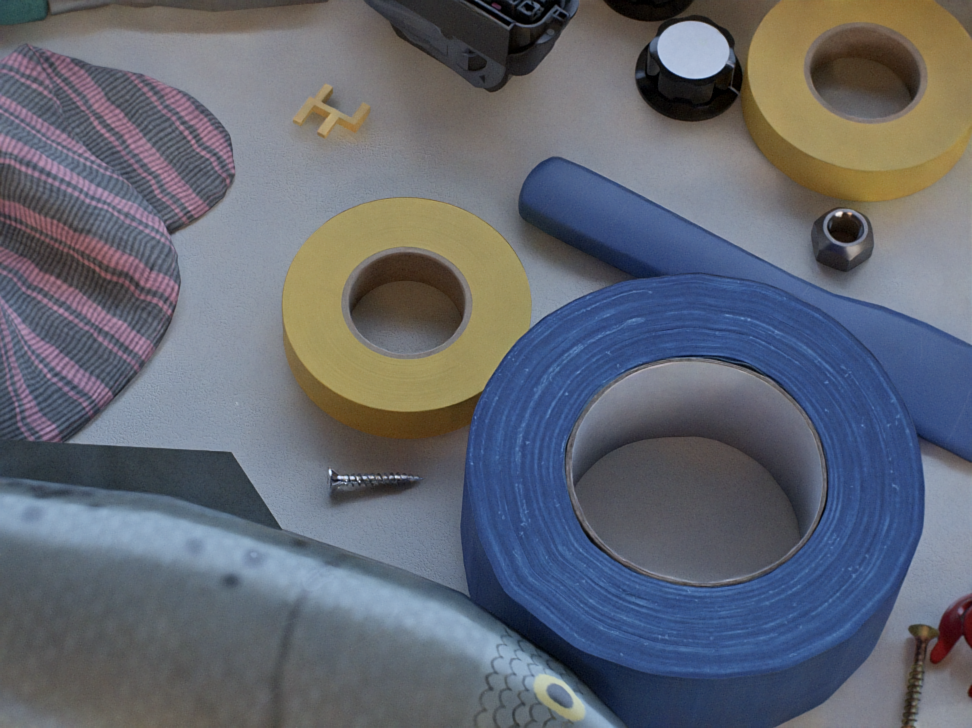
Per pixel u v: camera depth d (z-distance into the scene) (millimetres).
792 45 995
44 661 842
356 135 992
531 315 960
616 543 920
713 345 899
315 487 925
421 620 844
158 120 988
